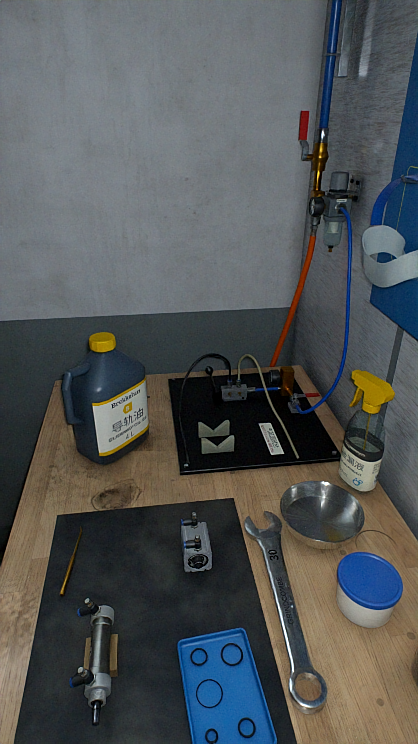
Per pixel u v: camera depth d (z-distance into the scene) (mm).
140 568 782
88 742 565
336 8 960
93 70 1126
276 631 691
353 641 678
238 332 1514
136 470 1001
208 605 724
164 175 1259
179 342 1502
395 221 825
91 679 582
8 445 1597
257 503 918
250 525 854
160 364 1530
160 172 1255
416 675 622
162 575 770
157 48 1123
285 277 1446
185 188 1283
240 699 605
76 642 672
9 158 1190
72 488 952
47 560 798
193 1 1090
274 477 984
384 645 673
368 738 573
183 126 1210
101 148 1208
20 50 1088
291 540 839
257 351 1557
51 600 730
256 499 927
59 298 1379
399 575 706
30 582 761
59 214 1269
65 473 992
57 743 564
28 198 1240
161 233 1331
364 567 720
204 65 1153
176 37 1118
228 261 1397
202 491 946
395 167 814
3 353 1436
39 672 636
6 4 1046
